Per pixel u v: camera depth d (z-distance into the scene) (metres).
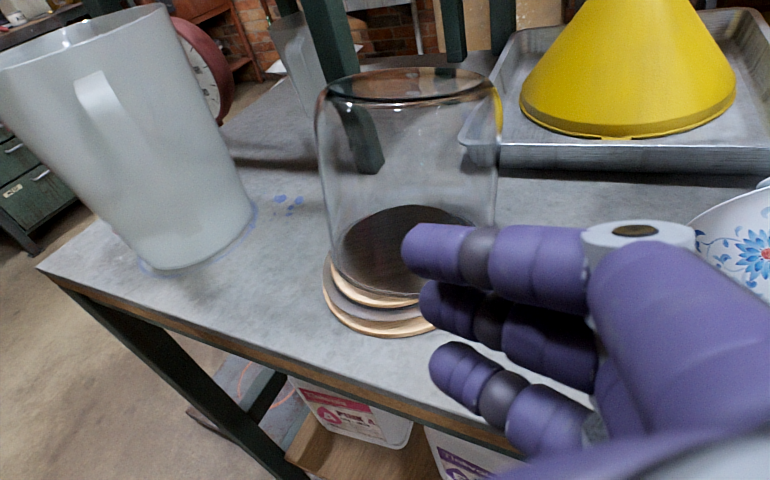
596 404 0.083
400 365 0.252
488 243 0.088
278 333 0.293
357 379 0.253
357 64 0.362
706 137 0.344
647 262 0.055
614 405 0.067
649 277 0.052
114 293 0.372
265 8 2.790
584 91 0.372
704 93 0.348
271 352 0.287
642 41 0.346
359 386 0.258
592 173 0.347
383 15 2.644
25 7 2.267
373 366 0.256
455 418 0.228
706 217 0.205
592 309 0.063
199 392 0.613
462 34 0.578
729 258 0.200
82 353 1.493
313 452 0.816
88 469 1.142
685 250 0.059
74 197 2.210
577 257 0.071
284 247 0.365
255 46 3.253
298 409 1.065
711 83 0.350
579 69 0.375
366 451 0.795
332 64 0.348
